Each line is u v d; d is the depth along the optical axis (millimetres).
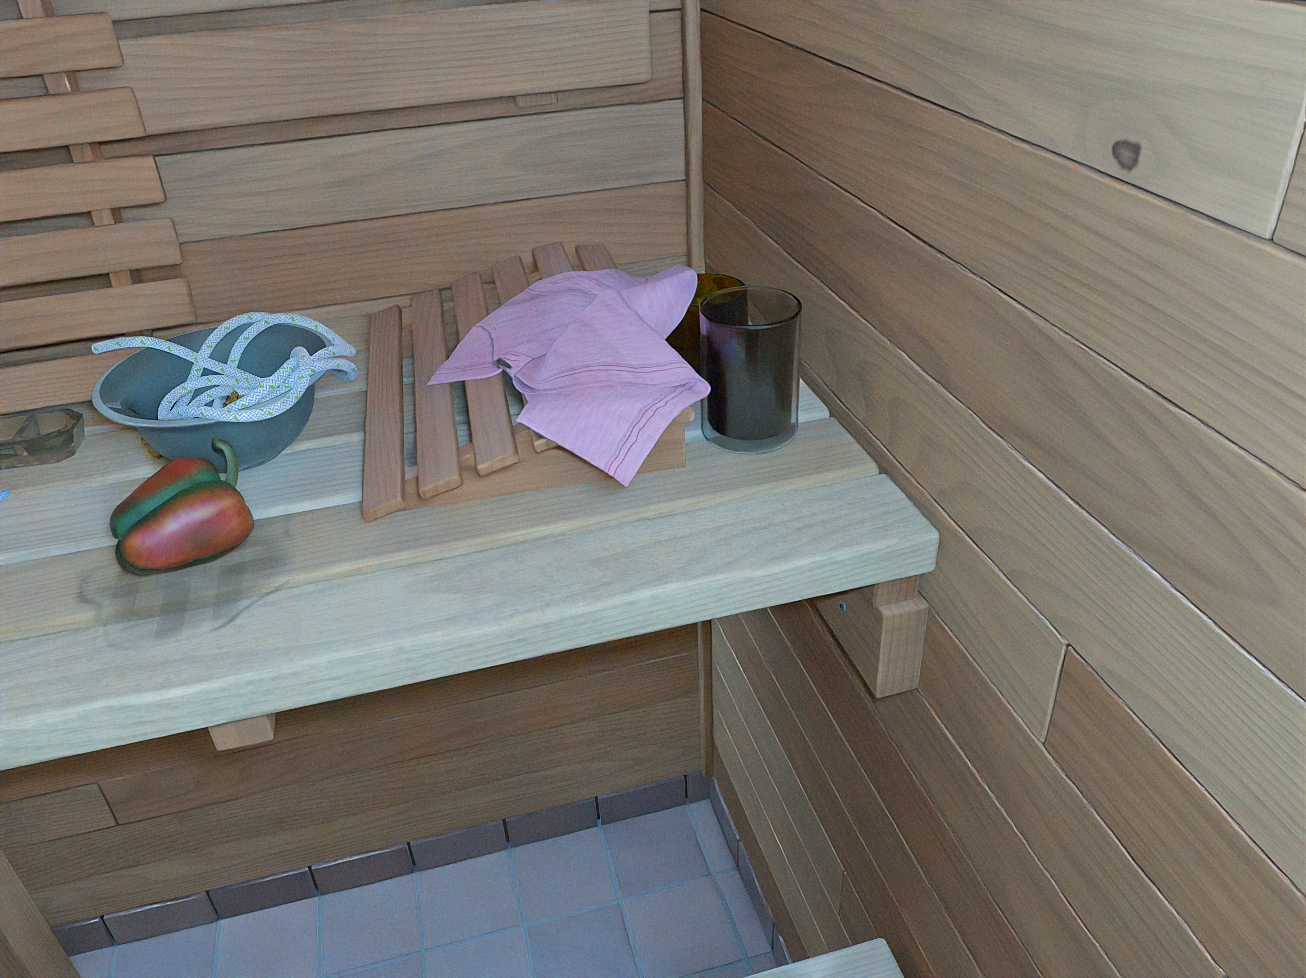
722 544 722
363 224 1074
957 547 715
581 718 1539
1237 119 414
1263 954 487
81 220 999
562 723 1534
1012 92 558
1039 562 617
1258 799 472
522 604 675
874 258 759
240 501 704
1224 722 485
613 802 1652
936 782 820
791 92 852
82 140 860
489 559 719
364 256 1092
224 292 1072
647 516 768
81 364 922
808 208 862
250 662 638
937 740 804
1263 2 392
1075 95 508
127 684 626
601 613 677
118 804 1391
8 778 1320
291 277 1083
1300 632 430
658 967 1461
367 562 725
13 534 774
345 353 842
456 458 745
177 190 1008
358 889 1594
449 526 756
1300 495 418
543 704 1503
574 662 1476
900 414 764
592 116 1079
